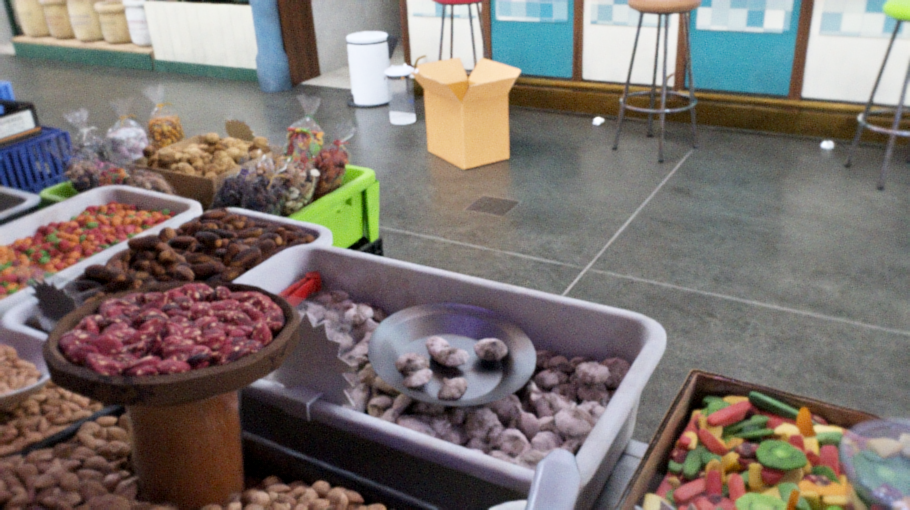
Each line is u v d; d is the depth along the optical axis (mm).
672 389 2229
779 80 4109
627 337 831
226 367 506
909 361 2291
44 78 6375
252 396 752
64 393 710
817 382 2223
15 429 653
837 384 2210
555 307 864
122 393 488
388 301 983
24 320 989
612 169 3836
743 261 2903
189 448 561
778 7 3968
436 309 891
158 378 490
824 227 3128
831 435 672
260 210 1373
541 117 4683
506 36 4796
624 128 4410
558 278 2858
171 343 531
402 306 974
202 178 1555
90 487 561
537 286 2812
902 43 3763
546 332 880
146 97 5626
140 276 1027
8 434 631
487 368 833
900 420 2059
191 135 4719
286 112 5074
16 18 7977
